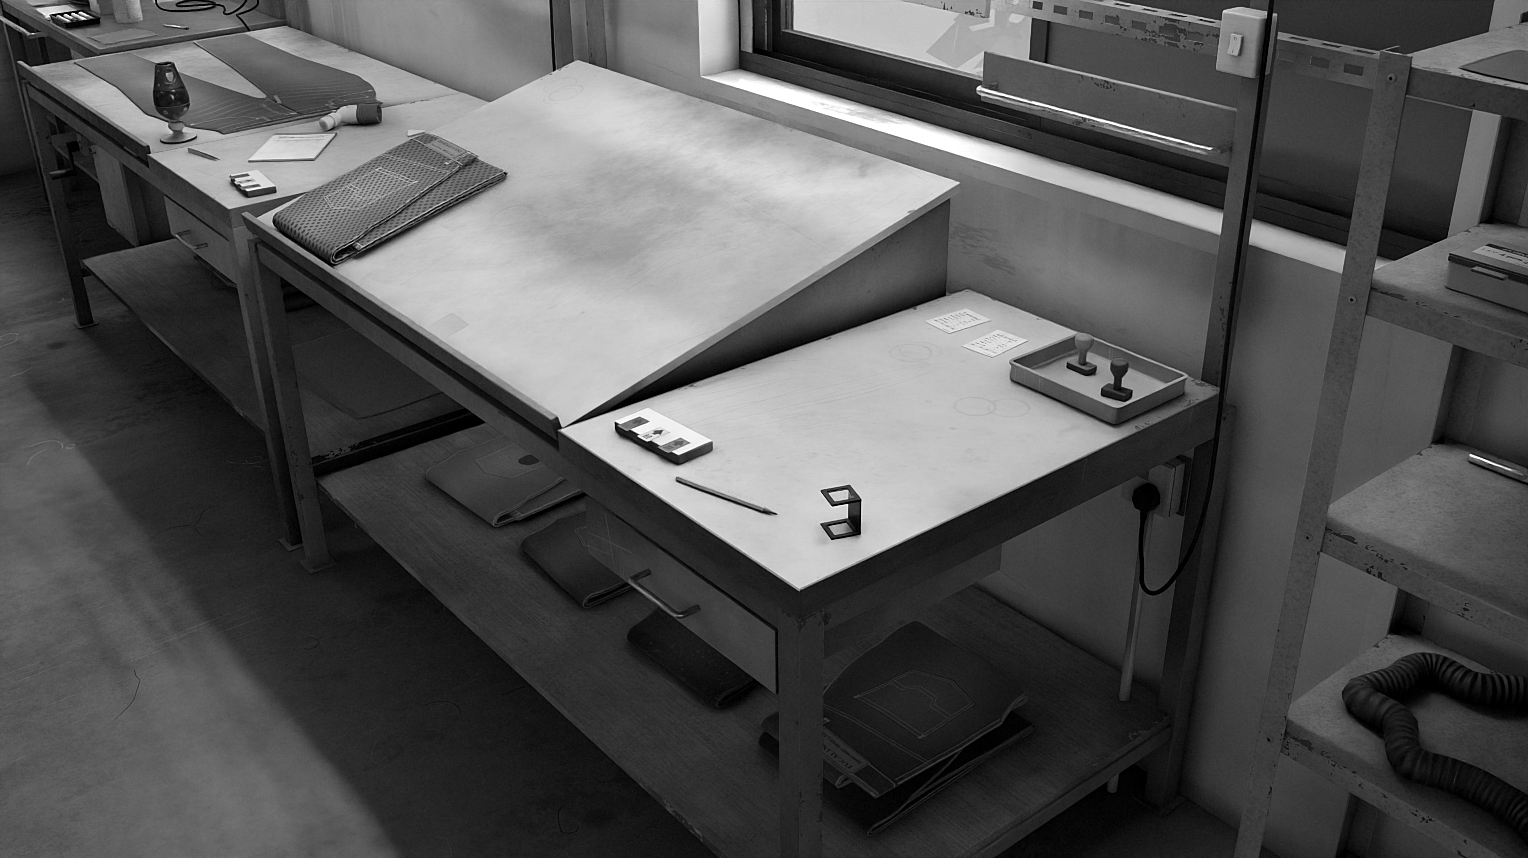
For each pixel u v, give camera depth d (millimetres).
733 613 1779
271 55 4110
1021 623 2609
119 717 2706
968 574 1947
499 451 3156
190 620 2991
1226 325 2054
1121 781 2522
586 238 2467
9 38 5194
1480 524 1670
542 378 2133
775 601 1684
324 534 3144
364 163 2859
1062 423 1999
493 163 2806
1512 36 1536
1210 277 2122
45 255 4973
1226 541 2246
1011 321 2319
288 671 2832
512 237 2529
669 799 2206
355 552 3223
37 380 4055
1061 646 2545
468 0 3646
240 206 2889
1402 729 1742
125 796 2509
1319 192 2067
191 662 2860
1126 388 2059
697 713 2391
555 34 3248
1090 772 2260
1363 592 2073
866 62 2779
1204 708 2388
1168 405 2045
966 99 2602
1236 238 1995
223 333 3831
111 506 3416
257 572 3153
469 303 2366
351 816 2464
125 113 3585
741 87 2880
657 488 1850
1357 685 1822
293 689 2781
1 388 4011
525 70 3524
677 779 2247
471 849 2392
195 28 4471
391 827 2439
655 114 2837
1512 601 1528
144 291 4111
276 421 3107
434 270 2488
